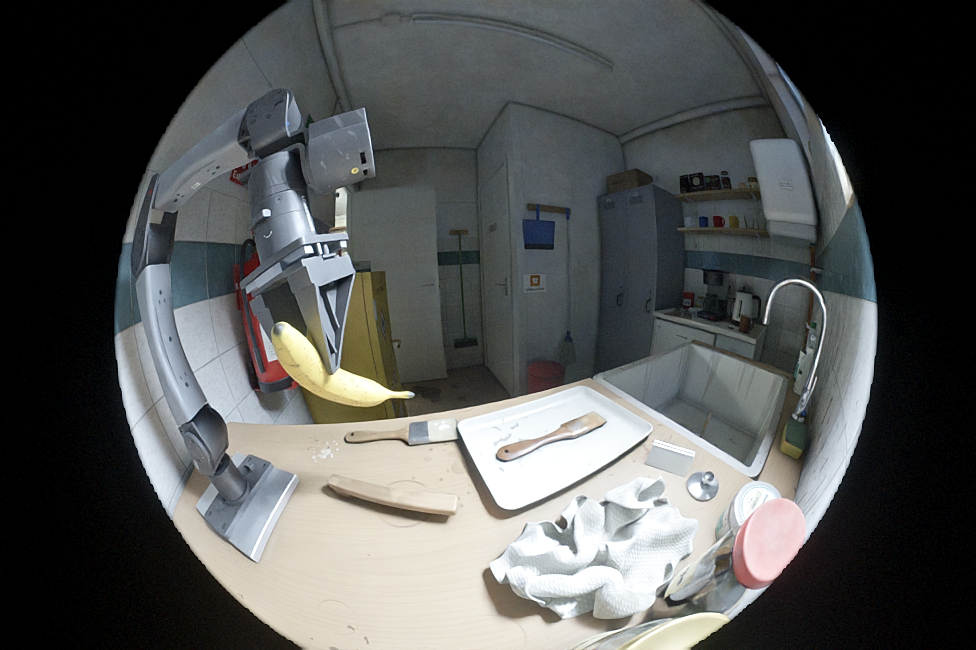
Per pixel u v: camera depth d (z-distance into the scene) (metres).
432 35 0.580
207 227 0.236
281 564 0.075
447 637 0.062
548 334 1.923
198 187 0.073
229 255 0.358
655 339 1.397
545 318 1.882
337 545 0.148
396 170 2.090
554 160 1.622
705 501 0.166
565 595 0.096
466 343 2.683
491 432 0.401
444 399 2.124
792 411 0.205
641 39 0.421
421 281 2.261
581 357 2.102
